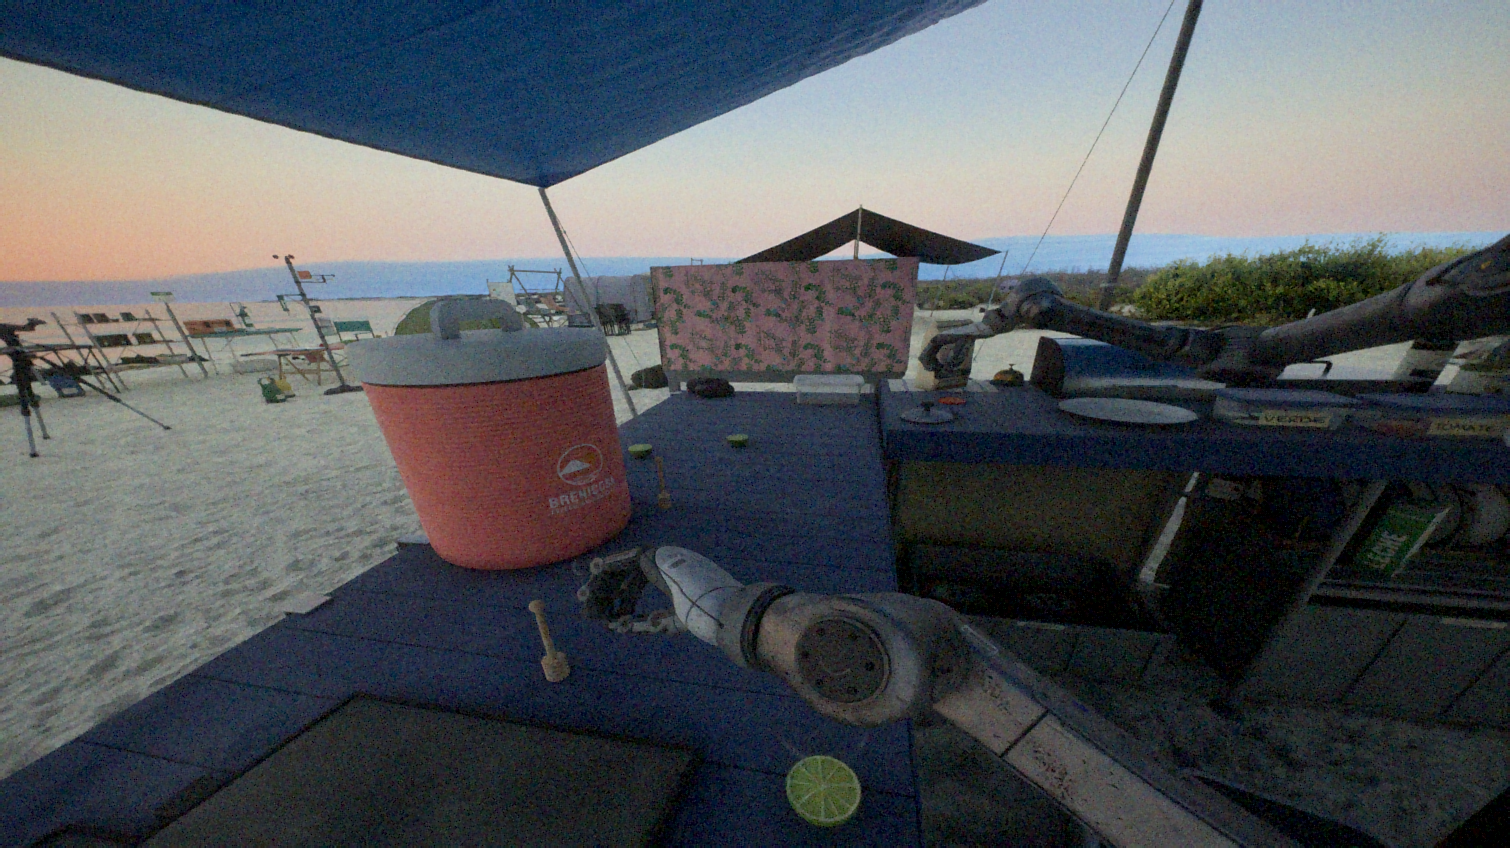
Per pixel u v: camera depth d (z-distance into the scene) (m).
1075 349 1.253
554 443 0.575
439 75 1.418
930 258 12.695
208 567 2.048
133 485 2.996
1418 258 9.733
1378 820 0.990
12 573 2.041
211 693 0.444
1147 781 0.221
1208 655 1.404
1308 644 1.176
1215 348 0.820
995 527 1.812
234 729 0.406
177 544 2.250
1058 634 1.304
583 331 0.627
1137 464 0.956
